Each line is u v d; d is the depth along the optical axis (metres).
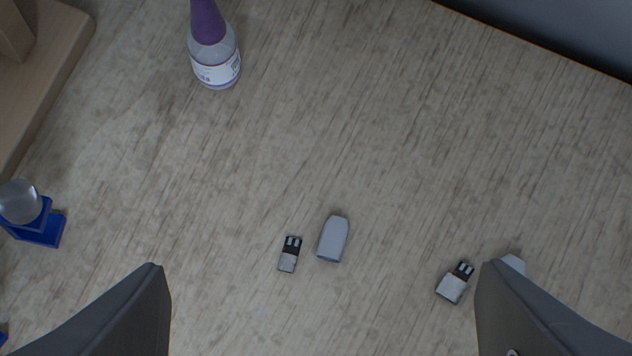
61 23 0.459
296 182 0.456
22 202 0.411
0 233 0.454
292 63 0.468
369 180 0.455
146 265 0.144
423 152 0.458
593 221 0.449
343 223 0.445
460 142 0.458
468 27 0.470
